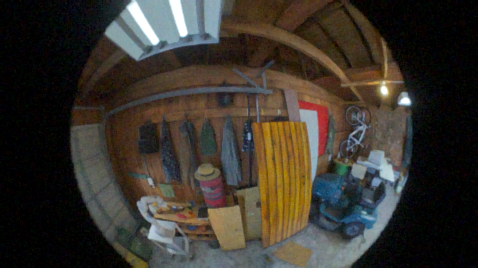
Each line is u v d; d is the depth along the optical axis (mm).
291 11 219
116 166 685
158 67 739
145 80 808
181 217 829
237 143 1253
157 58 576
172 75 929
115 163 675
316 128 1540
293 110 1310
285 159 1110
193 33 338
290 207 1015
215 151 1138
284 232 908
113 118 654
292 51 1392
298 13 215
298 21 294
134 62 409
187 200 1175
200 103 1082
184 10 137
